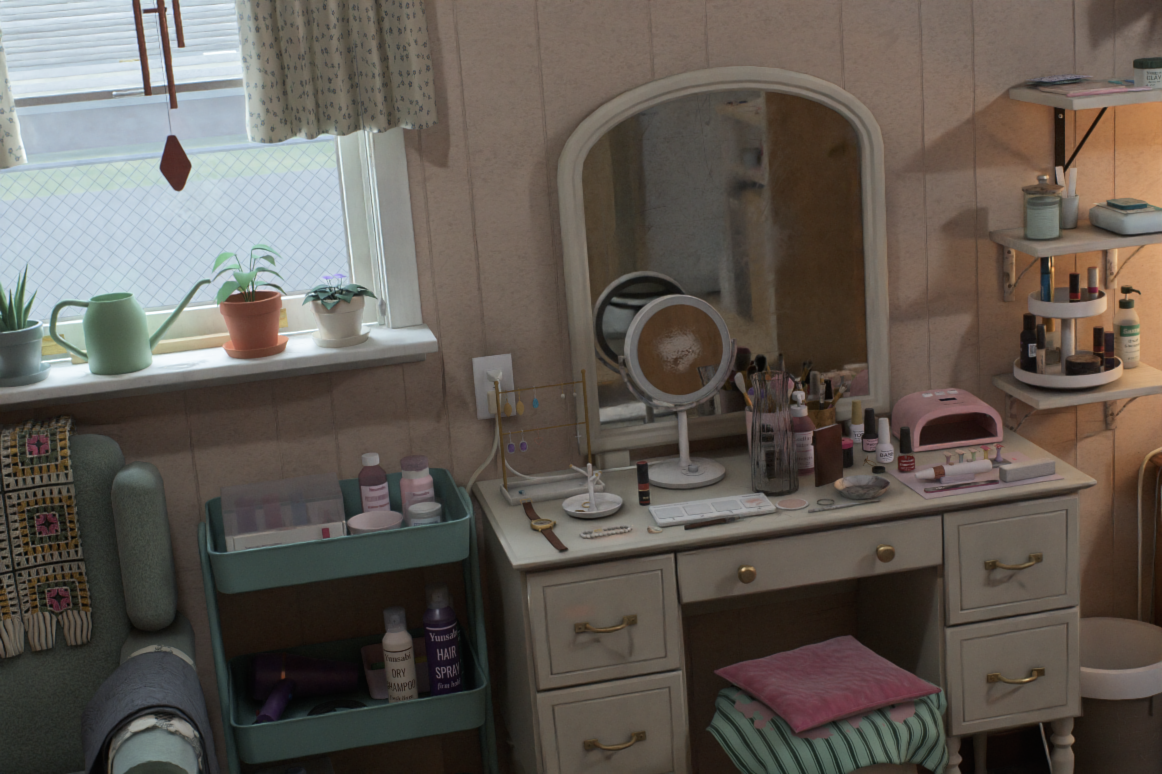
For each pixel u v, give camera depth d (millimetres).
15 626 2927
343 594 3265
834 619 3490
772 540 2945
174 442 3133
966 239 3360
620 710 2956
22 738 2961
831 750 2828
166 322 3018
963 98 3293
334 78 2947
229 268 3013
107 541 2965
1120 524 3575
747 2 3165
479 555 3303
